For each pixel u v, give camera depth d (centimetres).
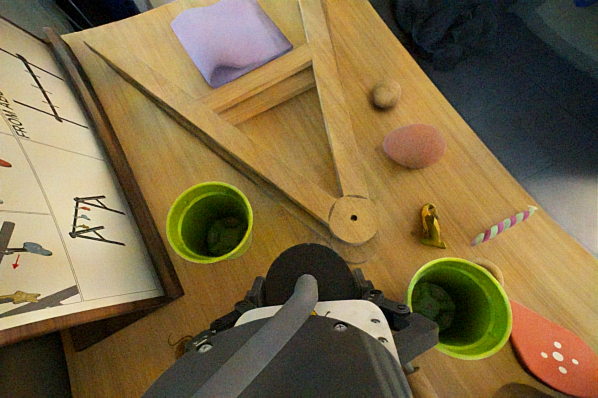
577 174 122.7
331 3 55.0
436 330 20.8
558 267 40.7
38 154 37.7
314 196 40.7
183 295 40.7
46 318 28.8
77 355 39.4
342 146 42.8
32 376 38.5
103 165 44.5
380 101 46.5
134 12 153.1
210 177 46.0
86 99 47.4
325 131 47.7
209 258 35.5
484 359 37.7
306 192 40.9
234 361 6.0
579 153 125.1
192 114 45.0
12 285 28.6
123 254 38.5
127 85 51.2
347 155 42.3
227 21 53.6
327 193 44.6
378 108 48.6
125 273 37.1
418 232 42.5
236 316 23.9
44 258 31.3
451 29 132.6
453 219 42.9
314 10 50.0
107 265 35.9
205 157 47.0
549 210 118.9
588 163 123.8
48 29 50.8
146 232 41.0
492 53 139.6
